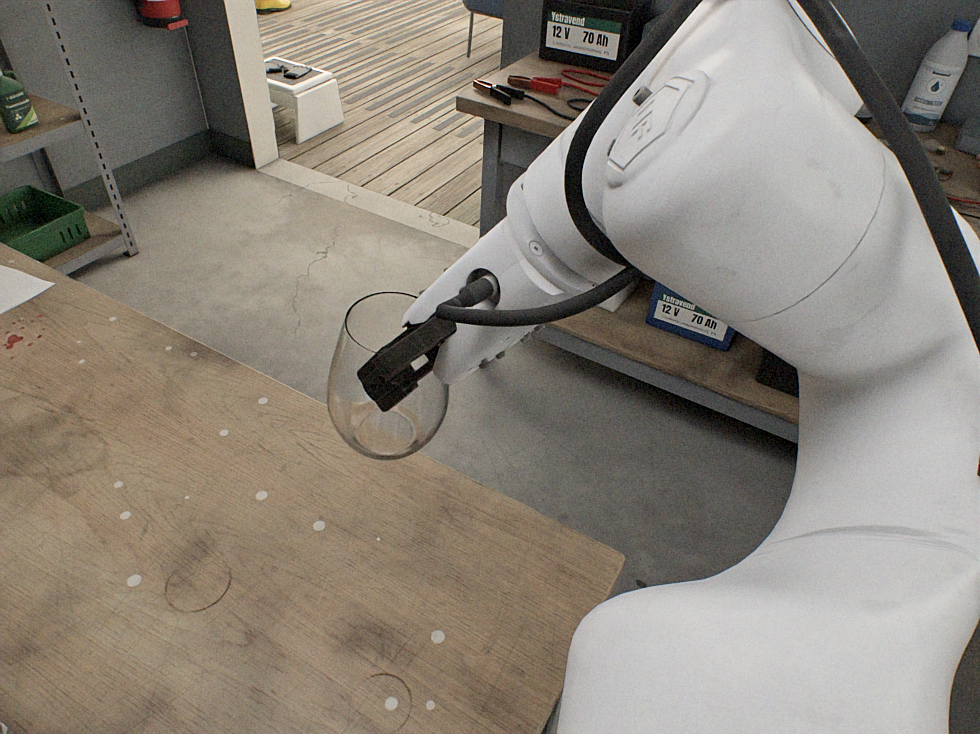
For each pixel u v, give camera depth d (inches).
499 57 173.00
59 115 87.03
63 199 94.88
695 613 5.72
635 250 8.21
